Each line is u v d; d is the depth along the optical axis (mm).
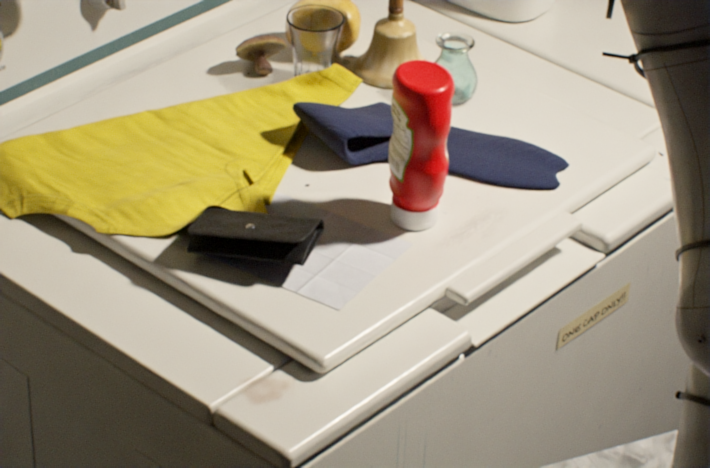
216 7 2196
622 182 1941
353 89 2012
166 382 1649
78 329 1711
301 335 1673
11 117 1997
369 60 2044
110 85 2060
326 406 1628
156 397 1669
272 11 2172
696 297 1273
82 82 2063
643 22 1271
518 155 1916
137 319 1717
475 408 1794
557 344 1870
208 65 2061
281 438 1590
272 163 1893
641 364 2041
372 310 1708
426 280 1749
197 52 2084
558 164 1911
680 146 1298
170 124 1942
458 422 1780
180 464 1685
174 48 2133
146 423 1696
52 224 1836
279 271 1750
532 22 2220
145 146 1910
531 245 1808
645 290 1975
